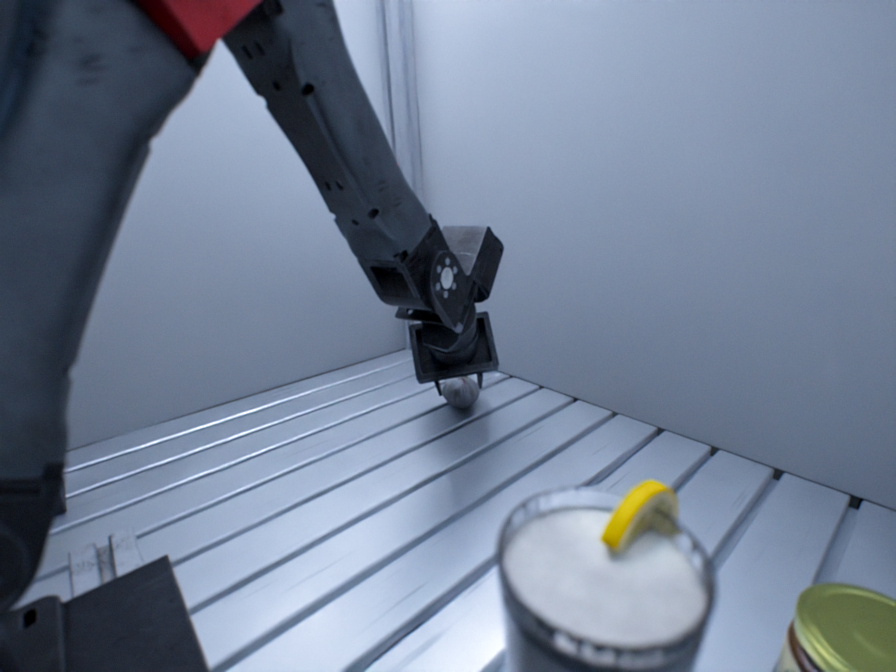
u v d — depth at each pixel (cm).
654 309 51.3
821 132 36.9
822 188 37.7
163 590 28.7
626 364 55.7
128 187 19.7
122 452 54.0
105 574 31.8
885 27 32.9
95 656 24.6
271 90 27.2
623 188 50.5
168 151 55.1
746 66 39.5
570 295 59.4
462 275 40.3
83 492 47.2
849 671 20.2
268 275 66.4
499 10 56.8
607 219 52.8
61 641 24.5
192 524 41.3
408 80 70.5
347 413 61.3
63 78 16.7
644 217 49.5
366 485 45.8
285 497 44.5
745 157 41.2
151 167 54.4
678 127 44.8
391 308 82.4
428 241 36.9
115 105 18.2
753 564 34.5
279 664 28.5
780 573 33.6
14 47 16.1
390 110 72.1
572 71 51.6
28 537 17.7
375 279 38.0
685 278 47.9
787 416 43.9
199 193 58.3
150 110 19.2
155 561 31.0
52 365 17.8
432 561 36.0
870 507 39.9
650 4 44.0
